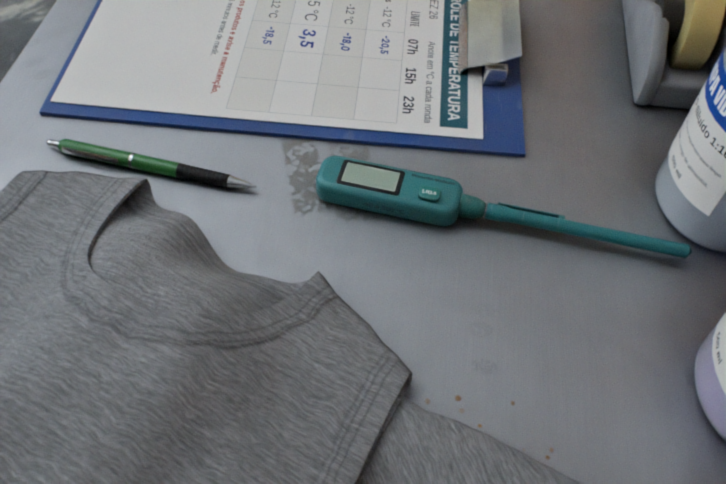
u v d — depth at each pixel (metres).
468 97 0.511
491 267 0.425
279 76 0.519
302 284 0.409
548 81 0.530
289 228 0.439
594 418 0.369
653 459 0.357
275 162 0.473
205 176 0.453
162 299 0.357
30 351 0.342
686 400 0.376
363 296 0.410
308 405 0.347
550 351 0.391
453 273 0.422
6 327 0.375
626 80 0.532
